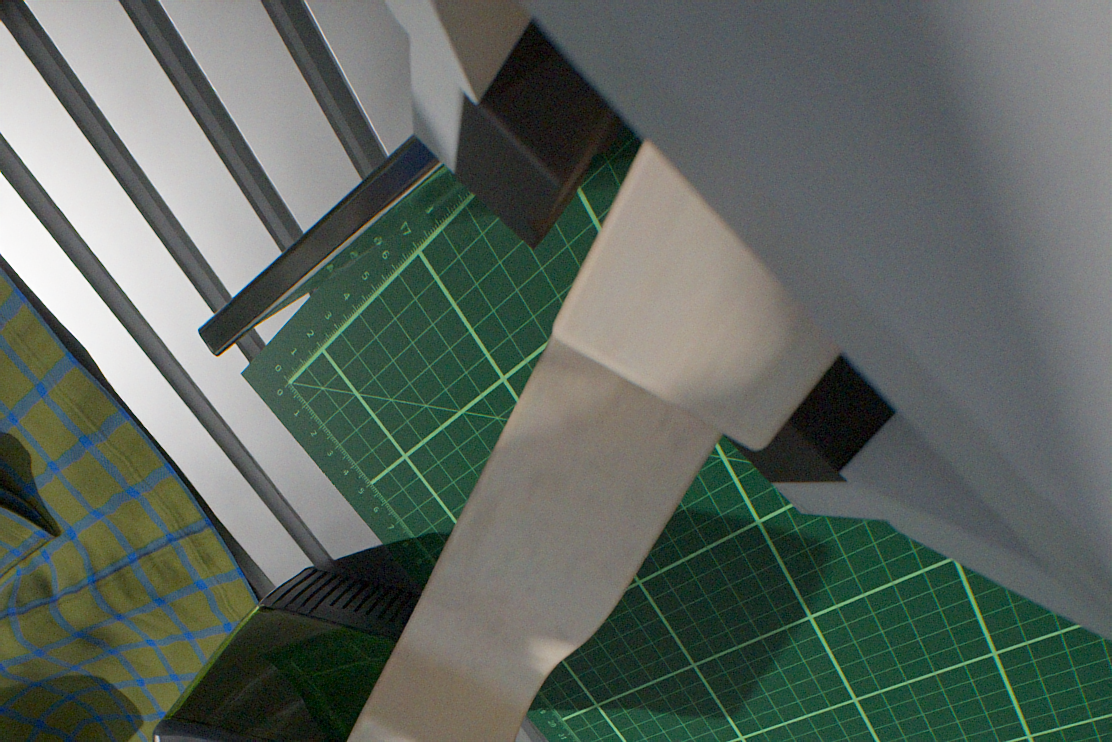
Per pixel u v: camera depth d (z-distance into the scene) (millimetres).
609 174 211
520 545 68
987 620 271
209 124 233
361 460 292
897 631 283
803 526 265
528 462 66
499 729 84
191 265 265
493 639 82
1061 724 293
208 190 242
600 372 62
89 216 257
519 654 83
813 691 311
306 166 230
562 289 233
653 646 317
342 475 299
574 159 51
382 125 218
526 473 66
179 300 269
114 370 295
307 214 239
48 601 368
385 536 314
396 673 83
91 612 367
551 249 227
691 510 272
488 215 225
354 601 306
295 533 330
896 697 303
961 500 51
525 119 50
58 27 223
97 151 243
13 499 347
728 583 288
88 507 339
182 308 271
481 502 67
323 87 222
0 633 377
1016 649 276
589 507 67
